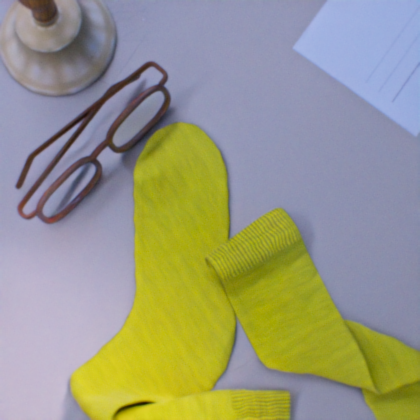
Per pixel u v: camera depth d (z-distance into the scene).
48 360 0.750
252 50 0.772
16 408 0.747
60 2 0.715
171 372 0.748
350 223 0.761
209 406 0.725
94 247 0.758
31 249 0.758
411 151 0.766
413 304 0.756
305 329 0.749
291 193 0.763
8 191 0.761
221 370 0.748
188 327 0.751
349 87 0.769
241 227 0.760
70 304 0.754
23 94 0.768
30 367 0.750
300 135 0.767
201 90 0.769
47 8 0.675
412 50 0.772
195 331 0.750
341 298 0.756
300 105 0.769
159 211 0.758
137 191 0.756
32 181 0.762
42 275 0.756
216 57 0.771
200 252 0.755
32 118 0.766
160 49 0.772
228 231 0.758
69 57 0.738
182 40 0.772
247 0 0.776
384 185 0.764
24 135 0.765
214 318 0.751
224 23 0.774
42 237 0.758
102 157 0.764
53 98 0.768
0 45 0.765
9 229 0.759
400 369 0.741
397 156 0.766
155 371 0.748
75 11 0.718
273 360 0.744
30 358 0.750
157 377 0.748
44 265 0.757
